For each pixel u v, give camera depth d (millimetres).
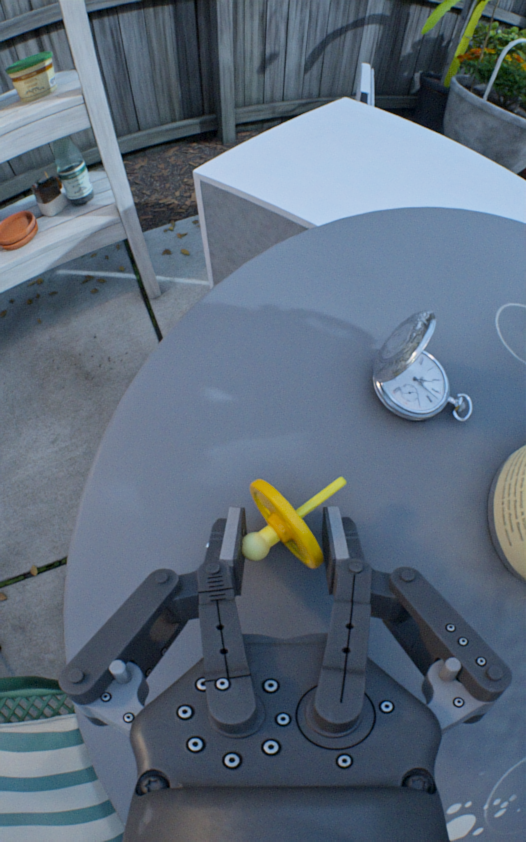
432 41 1304
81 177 747
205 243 533
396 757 67
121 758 134
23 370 990
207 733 75
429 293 254
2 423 923
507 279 268
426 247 275
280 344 230
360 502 195
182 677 92
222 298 243
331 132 473
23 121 480
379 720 77
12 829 194
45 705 334
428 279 260
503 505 177
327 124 485
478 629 169
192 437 205
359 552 146
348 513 193
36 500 848
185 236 1217
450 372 229
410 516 193
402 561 183
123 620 107
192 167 1410
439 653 99
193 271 1151
